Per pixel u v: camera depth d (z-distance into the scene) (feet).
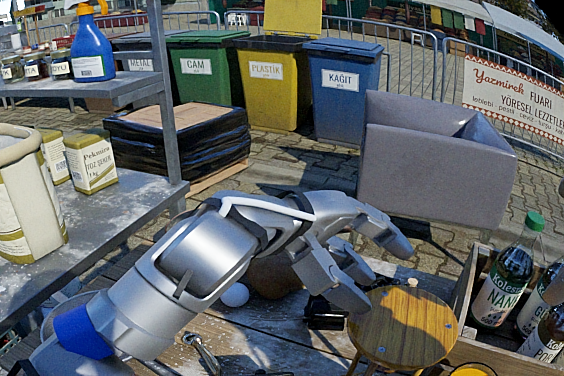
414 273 2.183
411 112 5.965
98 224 2.761
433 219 5.187
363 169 5.175
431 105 5.831
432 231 6.498
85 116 13.163
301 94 9.900
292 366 1.756
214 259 0.889
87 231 2.700
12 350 1.938
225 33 9.758
